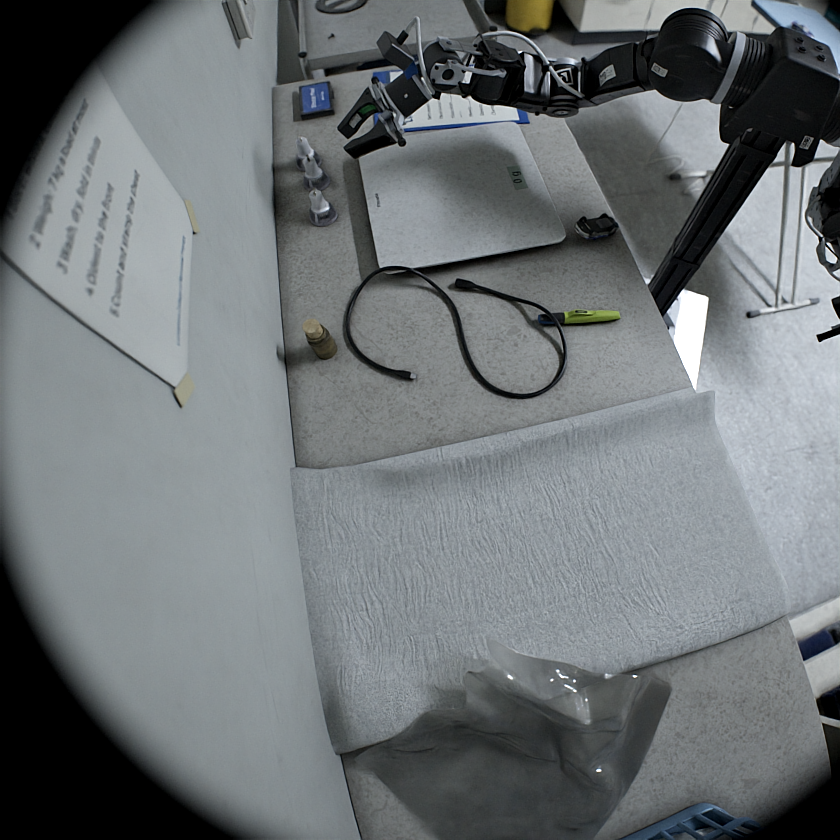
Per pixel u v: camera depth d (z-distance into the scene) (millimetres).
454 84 654
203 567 333
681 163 2156
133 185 330
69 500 214
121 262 302
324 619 520
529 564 562
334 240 769
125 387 287
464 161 816
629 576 560
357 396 661
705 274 1891
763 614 542
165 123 404
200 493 357
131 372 297
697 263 910
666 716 514
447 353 694
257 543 442
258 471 489
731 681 530
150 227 351
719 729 508
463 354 694
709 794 476
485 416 656
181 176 430
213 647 314
